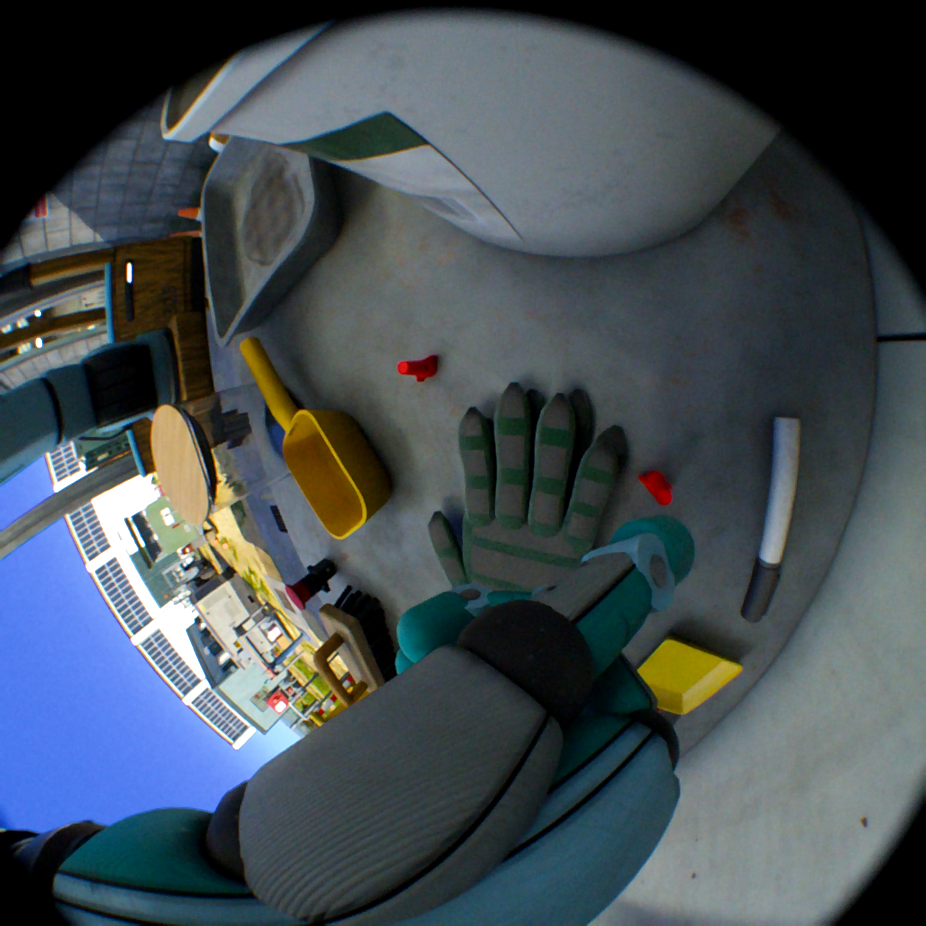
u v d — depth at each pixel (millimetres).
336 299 157
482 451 156
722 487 108
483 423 149
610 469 126
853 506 52
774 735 89
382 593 330
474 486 172
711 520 120
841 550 64
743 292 50
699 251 51
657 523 52
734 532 114
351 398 204
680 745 217
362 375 187
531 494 158
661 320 85
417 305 139
